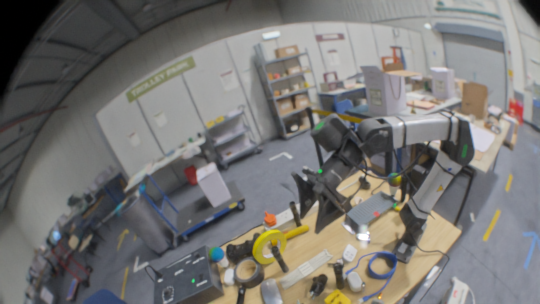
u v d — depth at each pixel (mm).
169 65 2484
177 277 635
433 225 593
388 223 674
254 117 3797
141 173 2920
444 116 304
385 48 3940
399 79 1349
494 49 1742
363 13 5303
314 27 3089
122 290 1853
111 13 1896
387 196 736
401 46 4023
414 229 499
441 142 381
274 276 646
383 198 735
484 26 1442
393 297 468
